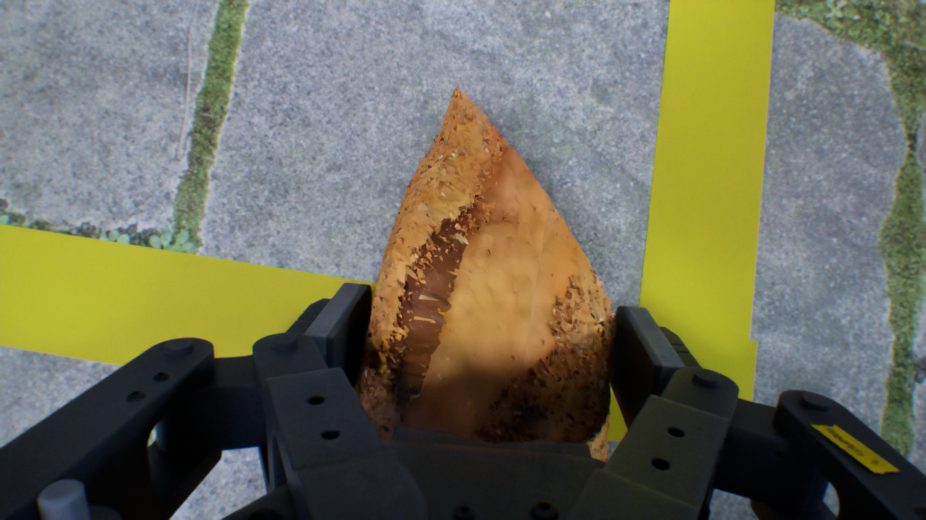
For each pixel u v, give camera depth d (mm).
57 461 72
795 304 174
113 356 163
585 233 174
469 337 131
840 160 181
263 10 178
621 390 138
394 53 178
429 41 179
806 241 177
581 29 182
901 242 178
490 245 135
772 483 100
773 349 172
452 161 141
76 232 167
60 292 165
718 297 173
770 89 182
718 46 183
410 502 59
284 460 73
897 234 178
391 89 177
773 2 186
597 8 183
